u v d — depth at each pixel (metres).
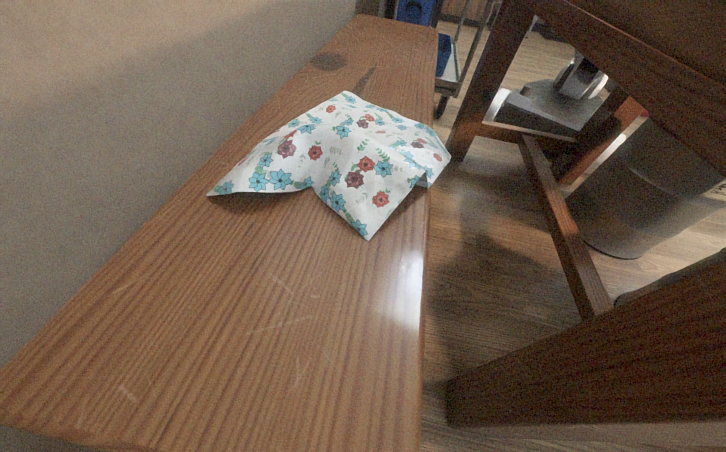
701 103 0.234
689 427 0.187
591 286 0.598
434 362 0.615
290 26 0.569
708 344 0.174
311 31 0.687
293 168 0.290
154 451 0.162
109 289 0.221
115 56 0.247
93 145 0.245
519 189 1.095
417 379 0.205
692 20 0.173
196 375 0.189
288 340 0.212
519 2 0.741
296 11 0.581
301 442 0.173
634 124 1.705
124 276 0.229
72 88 0.220
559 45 2.927
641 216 0.783
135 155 0.287
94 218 0.260
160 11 0.280
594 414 0.240
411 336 0.226
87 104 0.233
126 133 0.272
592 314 0.556
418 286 0.258
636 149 0.764
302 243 0.275
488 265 0.818
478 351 0.644
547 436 0.356
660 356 0.199
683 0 0.182
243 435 0.171
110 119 0.254
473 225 0.925
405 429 0.184
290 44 0.587
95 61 0.232
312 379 0.196
